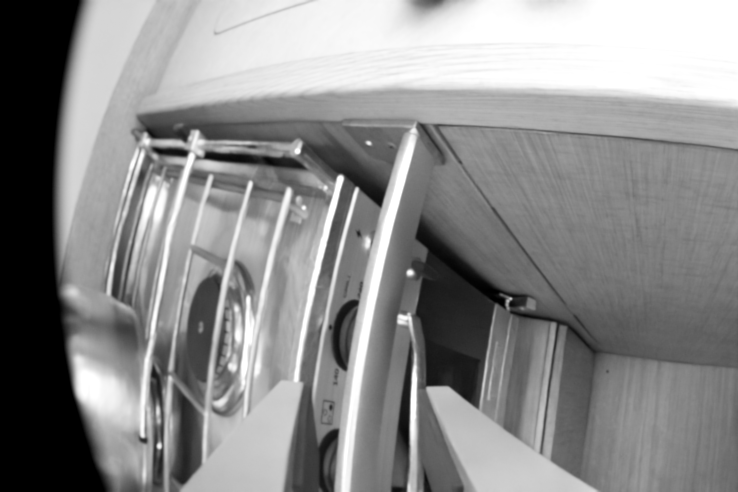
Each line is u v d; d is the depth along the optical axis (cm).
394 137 22.1
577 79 17.7
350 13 24.0
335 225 22.7
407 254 21.4
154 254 24.8
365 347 17.7
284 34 24.7
